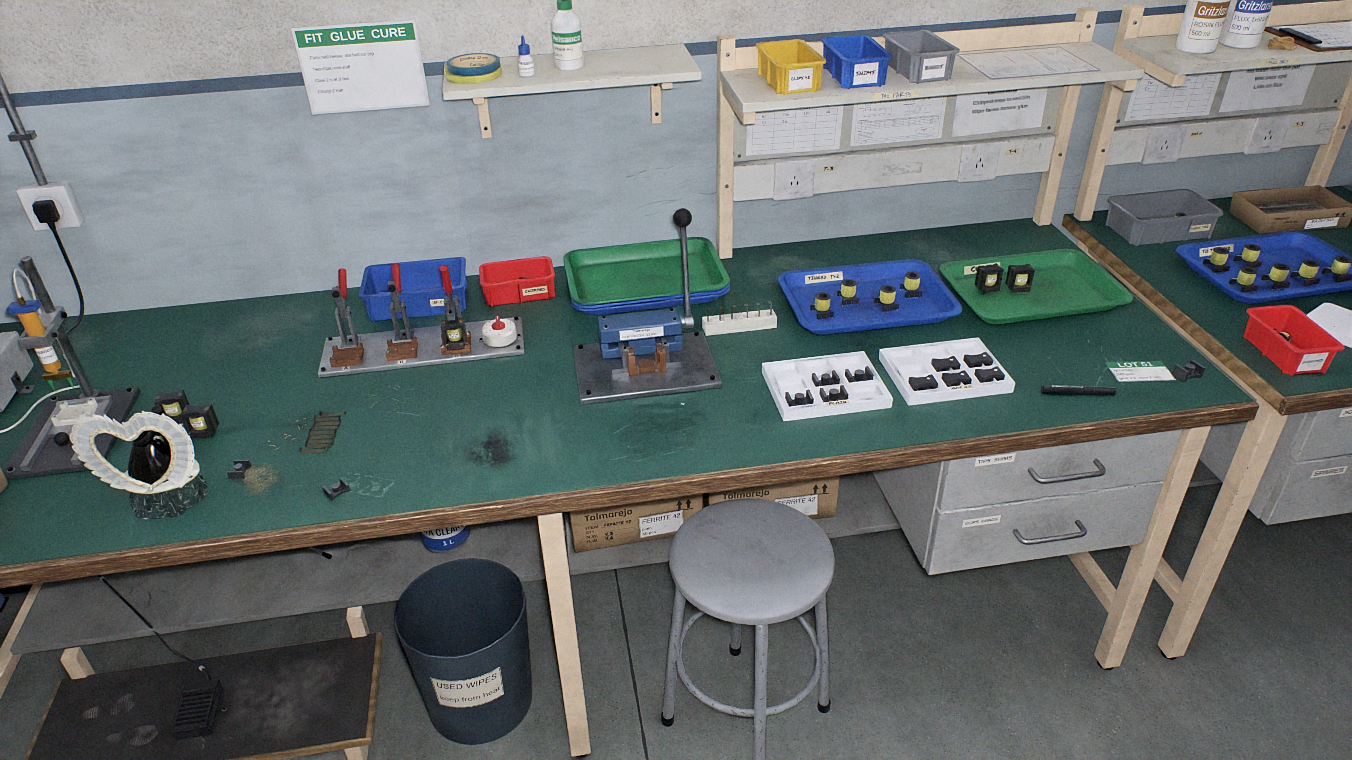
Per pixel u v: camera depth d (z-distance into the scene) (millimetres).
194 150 1821
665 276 1986
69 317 1947
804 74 1706
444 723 1931
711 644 2158
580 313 1908
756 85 1766
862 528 2183
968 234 2145
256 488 1498
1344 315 1791
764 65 1783
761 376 1712
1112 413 1597
